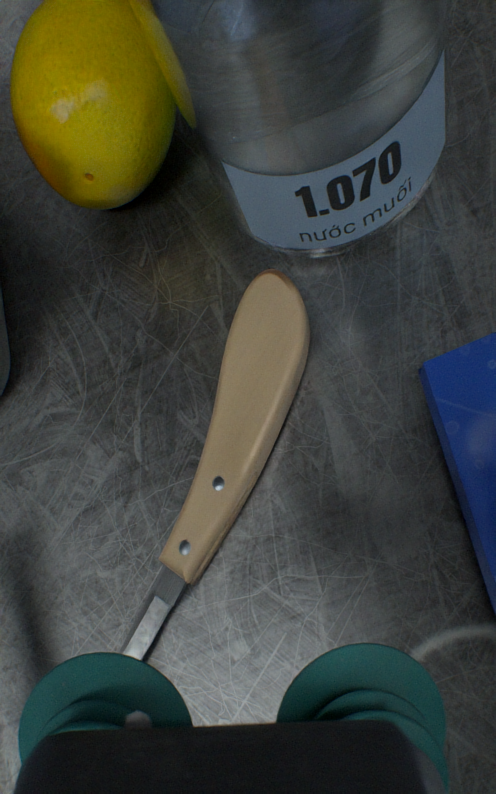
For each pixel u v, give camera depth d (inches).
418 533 10.99
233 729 2.17
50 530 12.75
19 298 14.14
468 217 11.96
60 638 12.21
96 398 13.12
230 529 11.83
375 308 12.04
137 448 12.65
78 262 13.95
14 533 12.93
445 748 10.19
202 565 11.53
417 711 4.77
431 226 12.11
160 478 12.39
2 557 12.89
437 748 4.56
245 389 11.63
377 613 10.88
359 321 12.06
